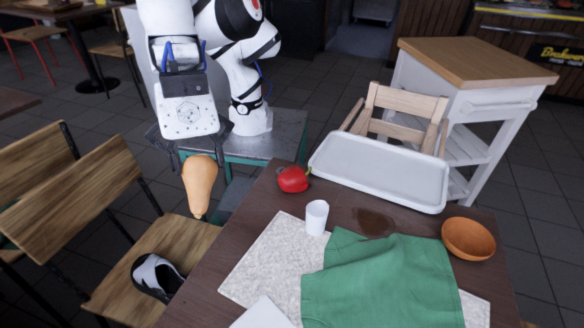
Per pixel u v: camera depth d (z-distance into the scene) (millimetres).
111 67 3392
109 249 1526
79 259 1475
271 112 1245
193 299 598
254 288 616
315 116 2690
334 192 858
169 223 1092
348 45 4386
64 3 2399
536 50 2842
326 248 698
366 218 784
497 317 594
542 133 2611
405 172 920
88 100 2760
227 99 2525
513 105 1297
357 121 1177
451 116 1314
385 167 936
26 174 902
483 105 1319
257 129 1112
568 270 1535
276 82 3244
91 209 838
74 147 1011
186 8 485
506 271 677
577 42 2720
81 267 1442
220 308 587
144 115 2587
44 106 2642
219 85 2353
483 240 705
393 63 3645
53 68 3306
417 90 1522
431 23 3244
